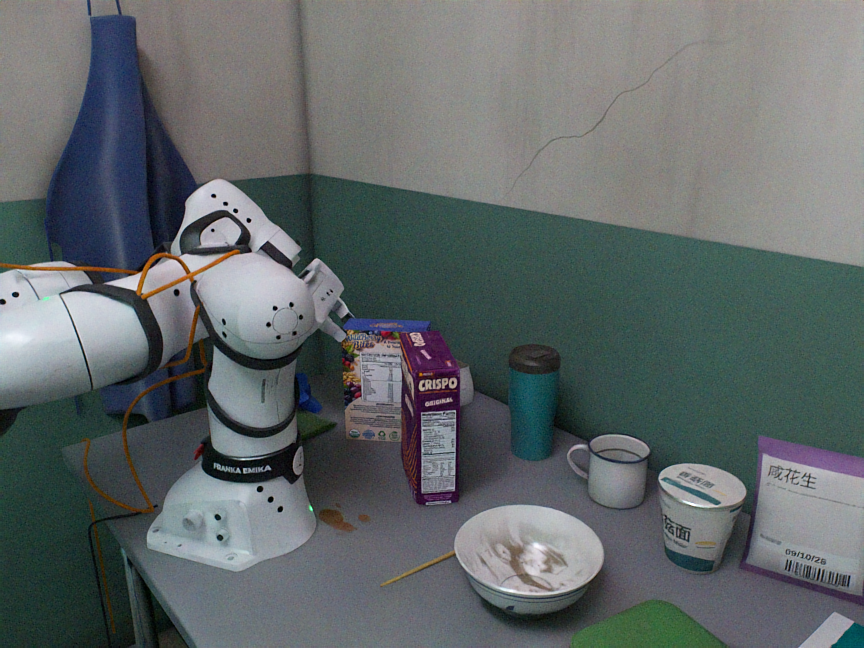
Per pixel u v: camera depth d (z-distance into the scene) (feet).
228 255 2.798
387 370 3.936
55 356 2.431
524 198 4.097
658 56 3.273
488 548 2.934
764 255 3.076
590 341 3.928
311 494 3.562
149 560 3.081
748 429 3.303
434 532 3.250
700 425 3.497
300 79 5.648
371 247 5.401
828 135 2.788
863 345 2.841
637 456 3.537
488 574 2.848
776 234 3.024
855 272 2.808
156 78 4.985
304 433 4.126
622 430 3.882
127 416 3.193
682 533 2.893
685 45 3.163
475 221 4.447
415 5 4.474
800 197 2.917
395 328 3.899
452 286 4.752
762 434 3.254
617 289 3.714
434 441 3.343
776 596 2.824
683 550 2.925
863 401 2.885
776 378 3.148
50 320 2.450
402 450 3.727
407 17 4.556
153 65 4.953
